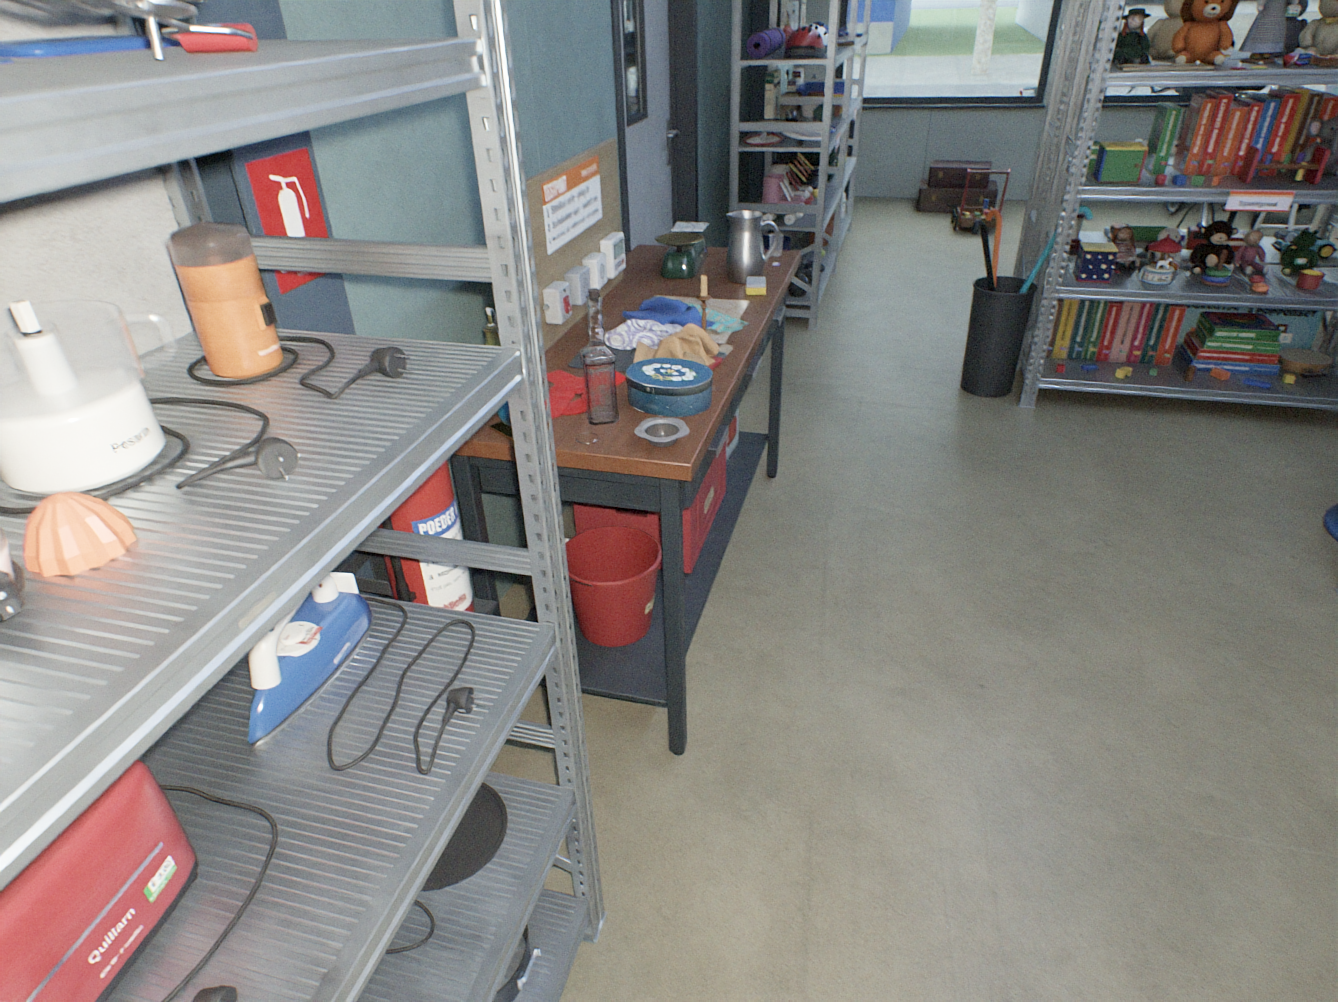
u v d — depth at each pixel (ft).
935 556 9.499
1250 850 6.239
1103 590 8.889
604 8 9.908
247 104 2.004
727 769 7.009
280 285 4.552
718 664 8.094
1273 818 6.467
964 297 17.122
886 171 24.884
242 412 3.116
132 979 2.878
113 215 3.456
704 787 6.859
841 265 19.319
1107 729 7.262
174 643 2.004
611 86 10.417
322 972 2.874
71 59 2.420
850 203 21.455
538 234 6.858
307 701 3.937
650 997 5.454
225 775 3.615
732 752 7.162
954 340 15.120
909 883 6.083
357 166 5.896
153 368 3.535
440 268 3.561
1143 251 13.106
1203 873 6.091
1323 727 7.219
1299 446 11.407
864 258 19.744
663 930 5.835
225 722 3.871
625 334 7.181
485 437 5.904
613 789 6.870
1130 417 12.301
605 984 5.533
